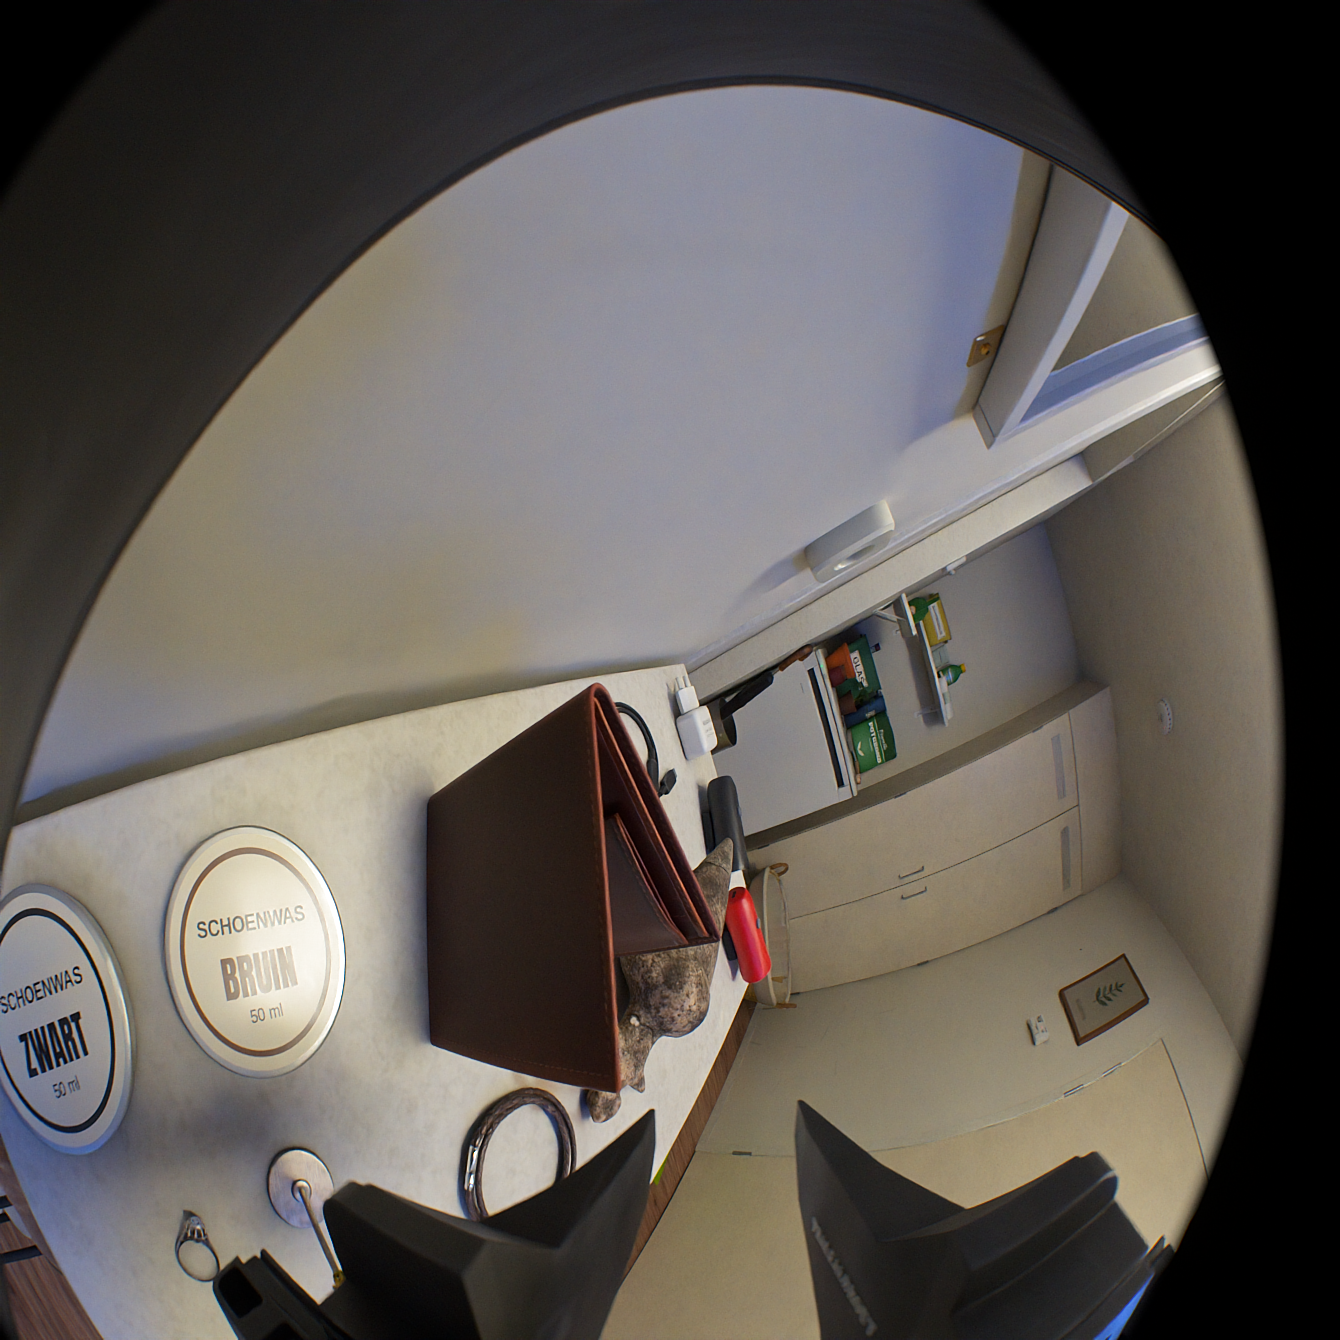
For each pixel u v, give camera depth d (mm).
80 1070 53
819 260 59
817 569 278
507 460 101
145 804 106
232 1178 92
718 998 374
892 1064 1266
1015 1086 696
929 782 1542
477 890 162
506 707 264
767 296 70
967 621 1509
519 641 230
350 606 124
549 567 167
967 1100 842
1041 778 1108
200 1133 90
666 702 430
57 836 72
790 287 67
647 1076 275
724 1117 1615
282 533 81
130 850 98
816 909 2009
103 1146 55
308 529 85
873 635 1894
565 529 146
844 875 1889
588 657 328
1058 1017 696
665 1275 1009
